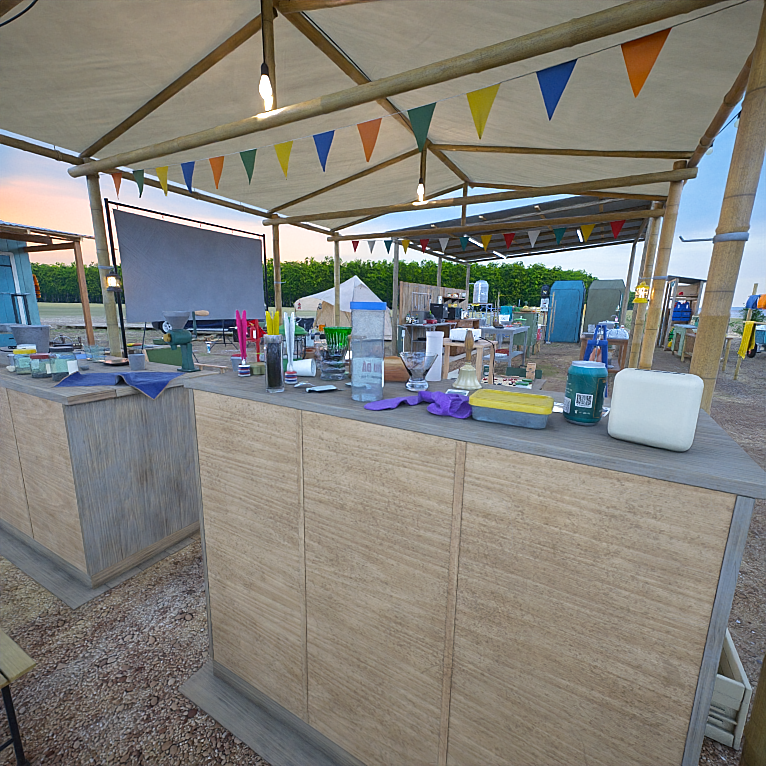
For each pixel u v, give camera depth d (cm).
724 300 143.0
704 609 57.7
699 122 256.3
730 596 55.7
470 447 71.1
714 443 66.9
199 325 1320.0
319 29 242.4
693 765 62.0
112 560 171.3
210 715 117.4
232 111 302.1
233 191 440.4
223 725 114.7
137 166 361.9
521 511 68.5
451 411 79.4
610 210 669.1
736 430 409.0
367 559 88.0
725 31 176.0
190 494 200.8
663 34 142.3
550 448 64.0
